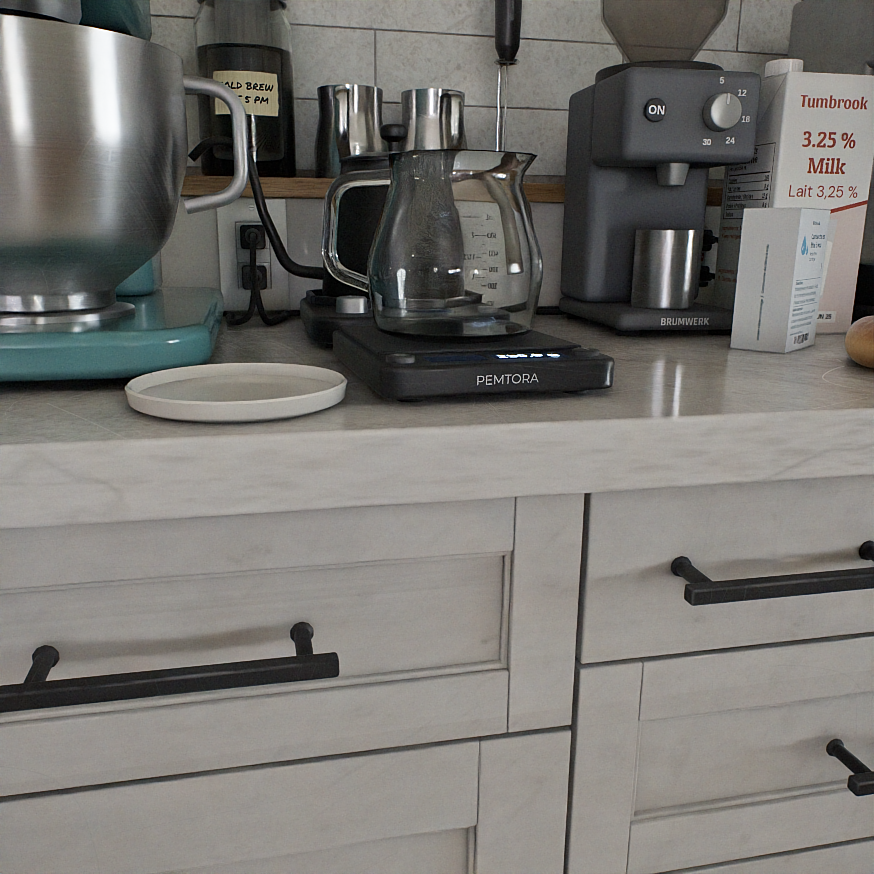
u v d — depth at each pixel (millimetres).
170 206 536
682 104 699
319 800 473
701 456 435
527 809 507
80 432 382
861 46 774
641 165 764
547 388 462
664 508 476
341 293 715
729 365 587
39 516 368
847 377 545
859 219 745
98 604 425
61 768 434
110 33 458
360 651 464
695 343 697
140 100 480
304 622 443
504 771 496
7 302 503
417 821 491
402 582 460
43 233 467
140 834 454
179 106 522
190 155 694
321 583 449
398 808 486
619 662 499
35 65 435
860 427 452
